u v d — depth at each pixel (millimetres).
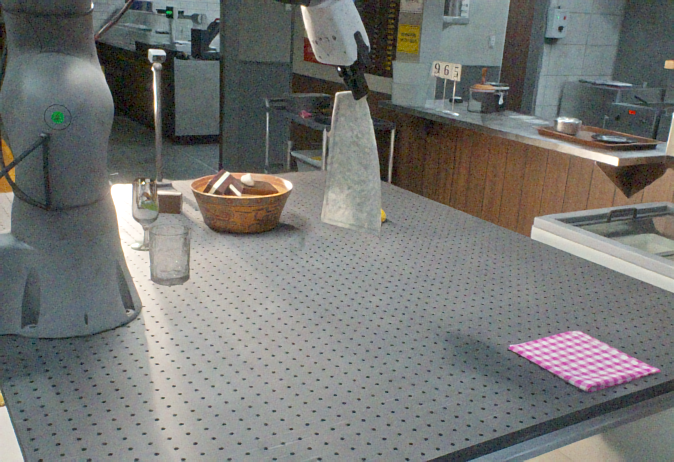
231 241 1732
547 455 2277
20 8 1107
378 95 4097
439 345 1250
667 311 1462
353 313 1361
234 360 1156
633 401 1141
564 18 5835
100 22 9879
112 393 1041
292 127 5067
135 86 8407
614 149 2610
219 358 1160
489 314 1393
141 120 8640
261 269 1560
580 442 2139
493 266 1665
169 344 1197
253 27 6037
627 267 1928
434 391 1096
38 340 1188
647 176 2646
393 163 4039
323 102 4264
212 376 1103
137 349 1175
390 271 1593
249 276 1516
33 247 1184
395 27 3882
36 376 1077
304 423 992
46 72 1107
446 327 1324
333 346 1223
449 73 3319
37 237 1177
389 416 1021
